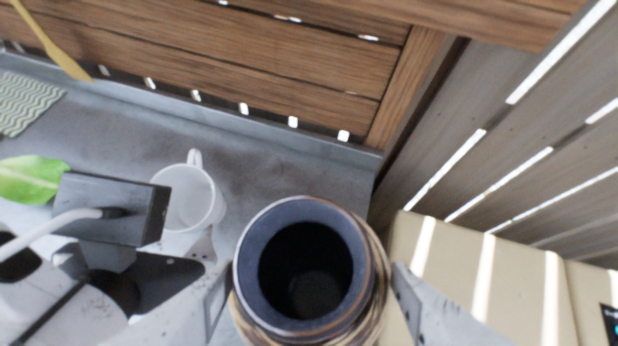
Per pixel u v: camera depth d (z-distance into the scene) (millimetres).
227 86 551
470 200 720
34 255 163
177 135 623
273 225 126
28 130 603
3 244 155
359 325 110
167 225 353
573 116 445
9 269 150
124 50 549
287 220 129
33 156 530
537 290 534
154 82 686
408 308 99
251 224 118
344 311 99
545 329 500
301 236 176
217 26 440
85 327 155
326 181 590
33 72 669
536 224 725
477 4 137
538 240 788
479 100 469
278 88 515
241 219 535
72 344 146
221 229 522
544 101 438
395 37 373
